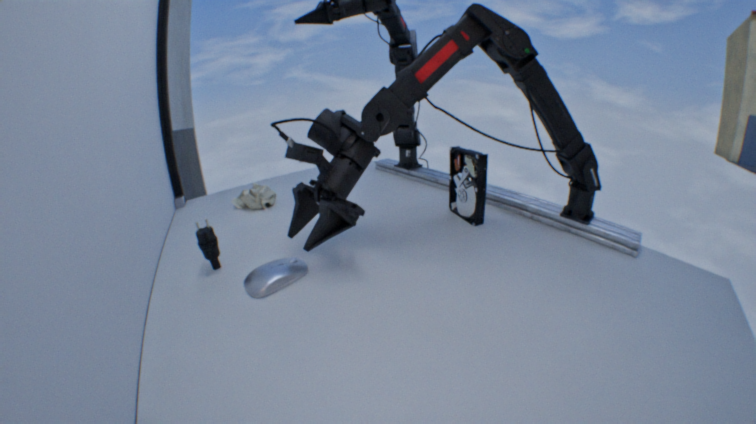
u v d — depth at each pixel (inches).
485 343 10.12
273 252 18.85
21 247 2.76
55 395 2.22
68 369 3.07
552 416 5.81
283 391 8.23
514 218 21.45
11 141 2.62
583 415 5.29
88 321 5.07
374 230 21.48
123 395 5.01
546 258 15.39
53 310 3.42
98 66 8.17
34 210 3.53
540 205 20.64
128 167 13.97
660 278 10.11
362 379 9.02
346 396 8.22
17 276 2.42
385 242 19.58
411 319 12.20
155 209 19.87
